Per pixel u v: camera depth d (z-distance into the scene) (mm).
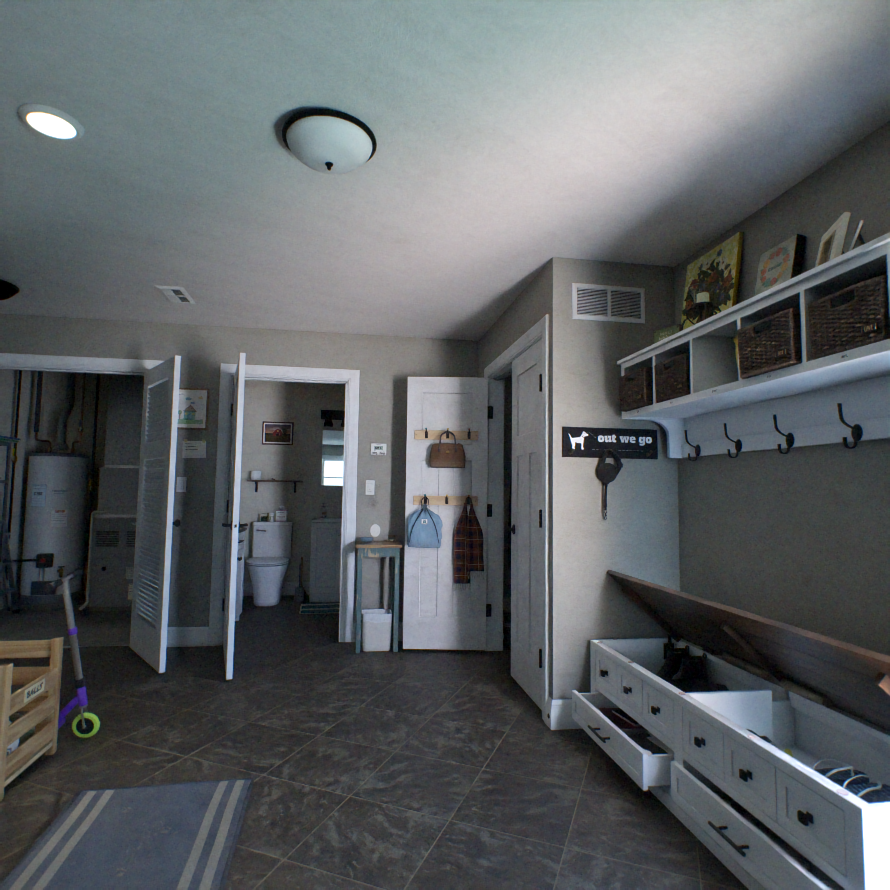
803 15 1487
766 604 2391
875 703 1695
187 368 4371
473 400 4292
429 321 4231
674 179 2271
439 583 4194
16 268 3311
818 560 2134
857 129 1945
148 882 1695
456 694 3309
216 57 1662
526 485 3381
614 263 3089
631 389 2801
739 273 2613
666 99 1811
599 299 3054
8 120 1964
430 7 1479
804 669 1914
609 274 3079
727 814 1756
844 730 1944
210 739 2672
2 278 3476
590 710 2577
